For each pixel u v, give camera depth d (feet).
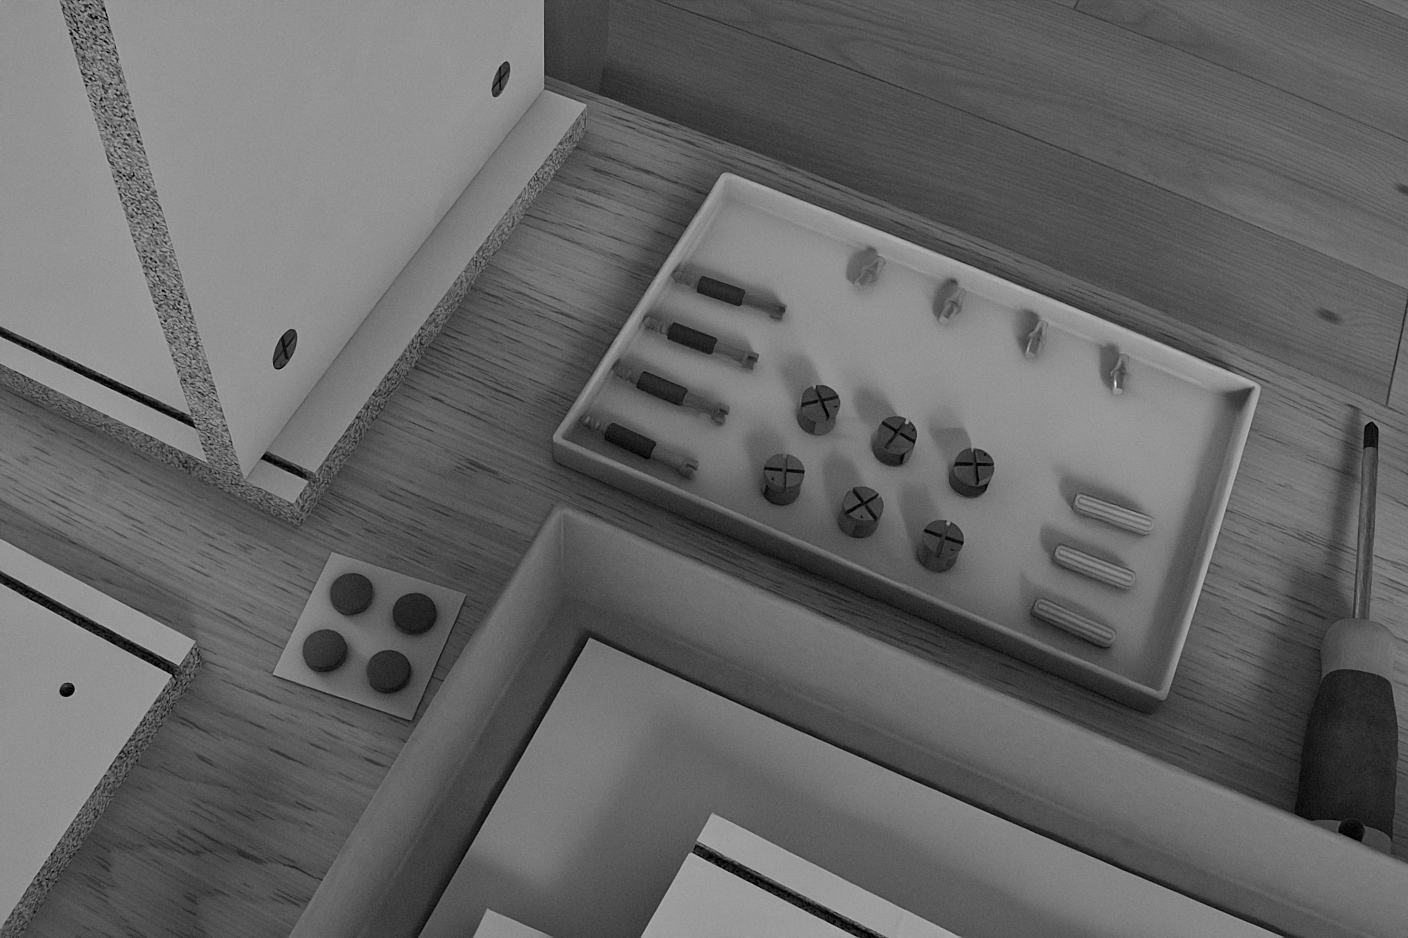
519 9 1.908
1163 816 1.541
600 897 1.525
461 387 1.883
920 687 1.548
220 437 1.668
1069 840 1.598
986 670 1.718
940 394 1.913
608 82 4.341
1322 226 4.240
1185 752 1.676
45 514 1.745
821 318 1.966
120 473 1.783
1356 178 4.364
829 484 1.829
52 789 1.510
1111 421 1.908
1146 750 1.675
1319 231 4.228
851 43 4.504
